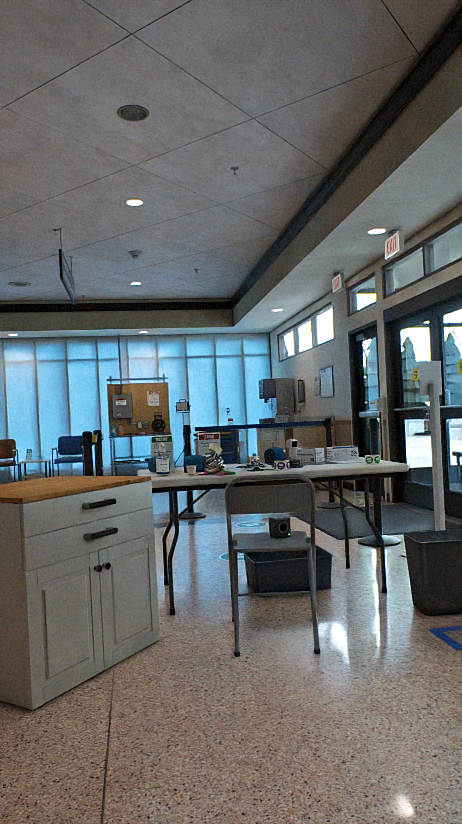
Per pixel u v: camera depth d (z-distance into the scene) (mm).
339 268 7248
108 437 11322
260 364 12376
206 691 2300
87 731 2041
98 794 1690
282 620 3061
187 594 3599
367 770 1744
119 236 7370
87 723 2096
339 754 1832
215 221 6981
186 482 3182
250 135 4901
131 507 2733
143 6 3327
